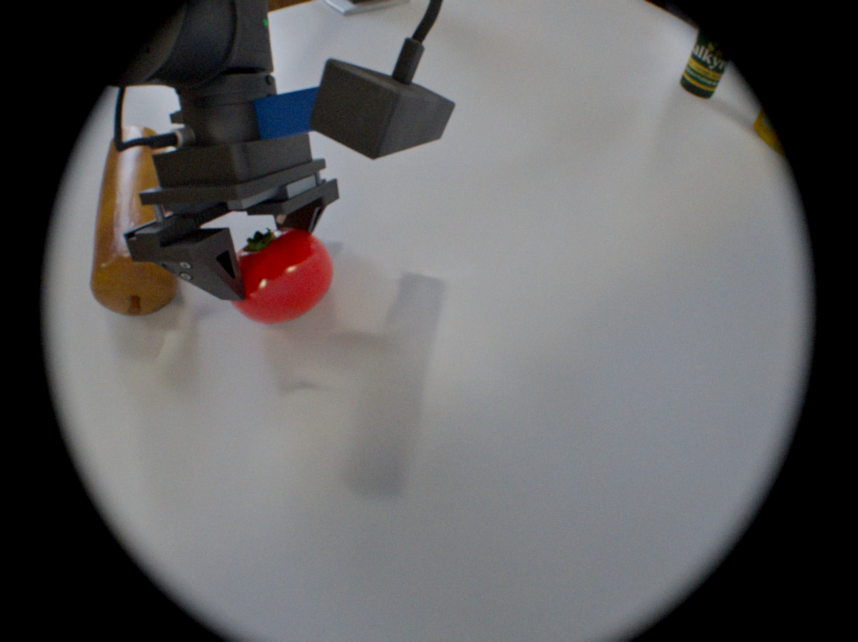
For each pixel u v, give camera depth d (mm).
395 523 186
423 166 343
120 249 212
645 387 226
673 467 198
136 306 218
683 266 280
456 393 225
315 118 118
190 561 170
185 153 159
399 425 214
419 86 187
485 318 254
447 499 193
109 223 224
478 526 185
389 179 333
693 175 346
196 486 193
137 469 195
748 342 242
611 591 165
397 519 187
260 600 163
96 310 256
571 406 220
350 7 586
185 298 262
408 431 212
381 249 287
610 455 204
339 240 292
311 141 367
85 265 282
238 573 169
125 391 222
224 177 163
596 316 255
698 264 282
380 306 259
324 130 120
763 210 323
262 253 207
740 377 228
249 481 196
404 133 138
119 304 221
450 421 216
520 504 191
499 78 444
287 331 248
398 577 172
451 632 158
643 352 239
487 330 249
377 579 171
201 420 214
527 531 183
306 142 219
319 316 254
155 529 177
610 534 181
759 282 272
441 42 508
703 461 199
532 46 507
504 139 368
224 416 216
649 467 199
